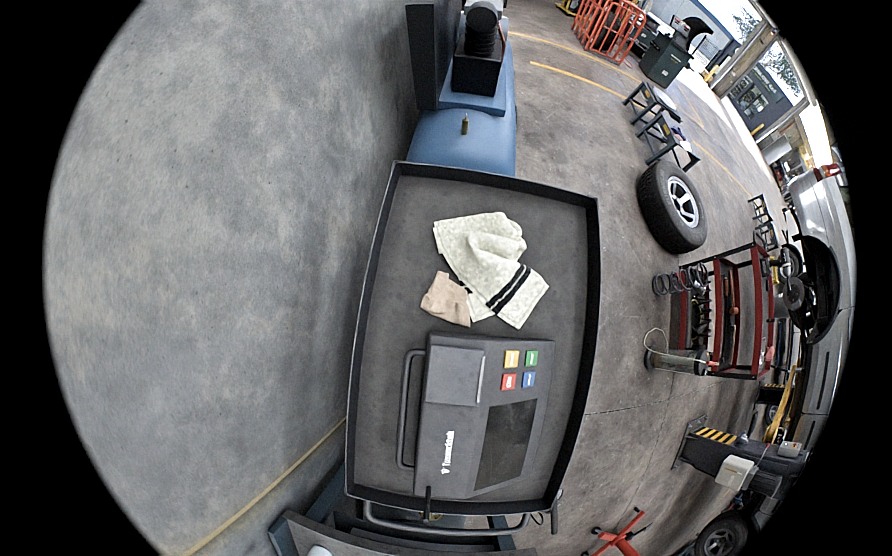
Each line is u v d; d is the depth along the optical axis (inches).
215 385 8.84
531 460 14.90
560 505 38.53
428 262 19.77
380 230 19.07
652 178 49.81
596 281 18.23
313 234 21.08
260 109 9.86
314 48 11.72
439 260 19.82
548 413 17.18
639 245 54.61
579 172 58.70
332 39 13.09
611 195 57.60
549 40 78.94
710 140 74.14
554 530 17.06
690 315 42.78
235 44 5.01
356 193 29.45
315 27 10.26
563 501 38.87
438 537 15.81
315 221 21.02
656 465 39.08
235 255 11.26
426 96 27.77
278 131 12.48
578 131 62.48
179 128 4.56
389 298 19.09
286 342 17.88
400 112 38.84
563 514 37.47
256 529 6.32
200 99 5.03
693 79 105.16
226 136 8.05
